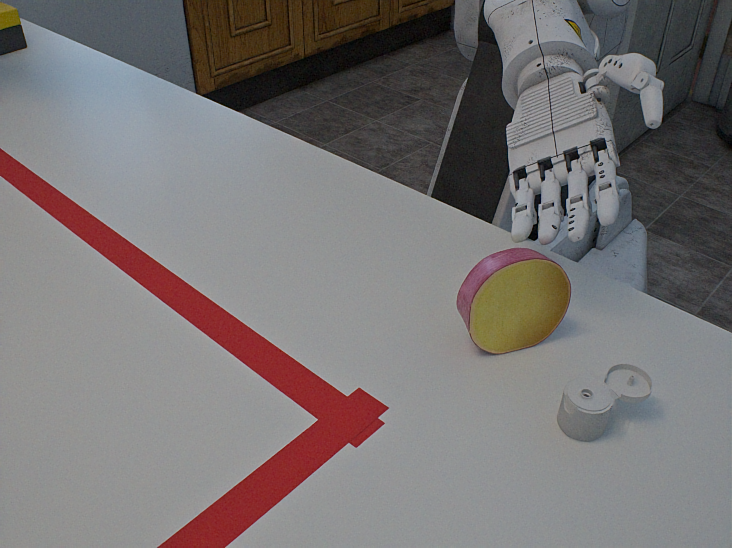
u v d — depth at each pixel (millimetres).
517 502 367
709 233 1929
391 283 516
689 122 2499
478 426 408
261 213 592
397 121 2495
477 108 990
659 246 1879
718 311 1663
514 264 423
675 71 2413
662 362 449
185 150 684
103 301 500
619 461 387
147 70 2165
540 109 533
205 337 470
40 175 647
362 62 2950
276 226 577
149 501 368
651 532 351
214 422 411
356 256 543
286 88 2695
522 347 459
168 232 570
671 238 1910
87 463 387
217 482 378
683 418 412
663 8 2107
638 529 353
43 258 542
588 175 496
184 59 2247
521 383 436
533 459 389
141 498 369
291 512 363
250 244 556
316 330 475
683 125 2478
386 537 351
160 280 519
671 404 421
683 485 374
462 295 440
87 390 431
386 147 2336
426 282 517
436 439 401
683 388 431
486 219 998
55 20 1886
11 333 473
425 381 437
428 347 462
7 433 403
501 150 974
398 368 447
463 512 363
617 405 420
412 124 2475
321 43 2647
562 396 400
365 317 486
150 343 465
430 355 456
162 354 457
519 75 569
